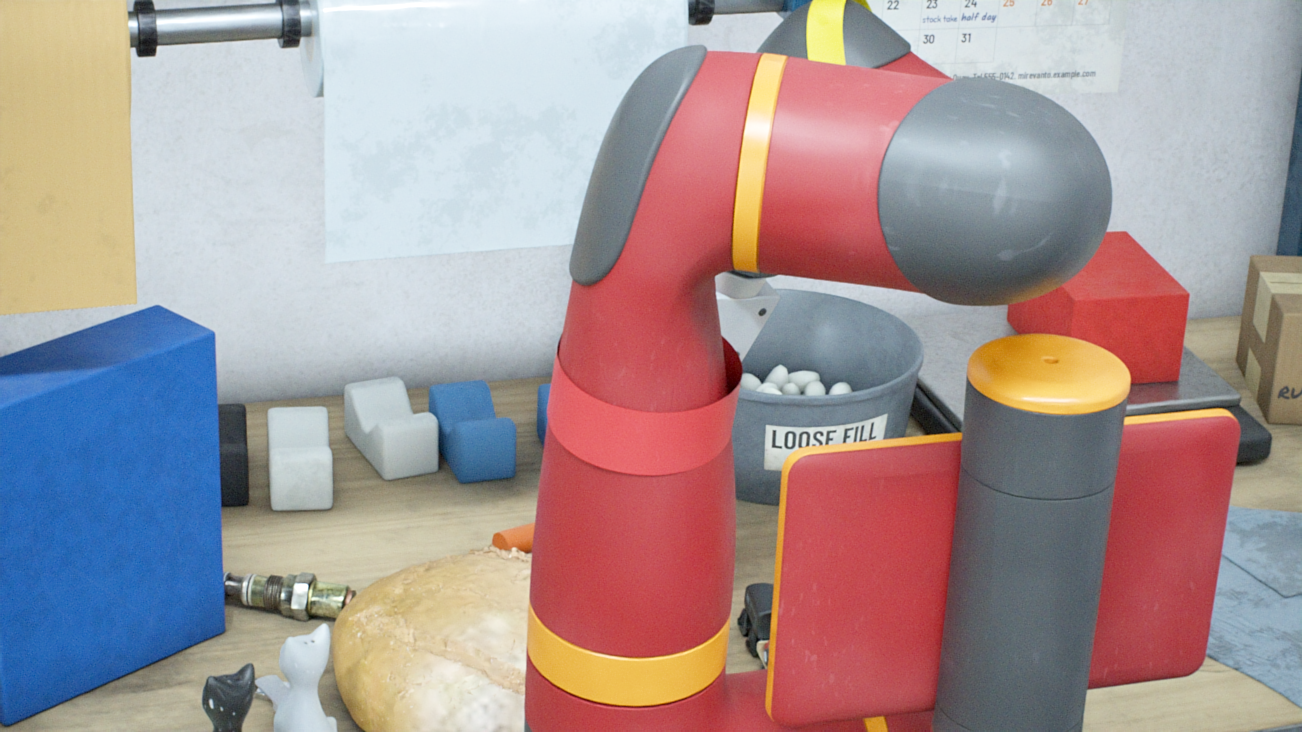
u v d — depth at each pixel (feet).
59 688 6.087
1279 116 8.292
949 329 7.945
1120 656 4.729
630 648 4.437
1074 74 8.005
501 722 5.831
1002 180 3.932
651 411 4.223
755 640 6.420
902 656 4.589
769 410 7.036
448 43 5.716
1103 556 4.455
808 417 7.041
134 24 5.605
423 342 7.741
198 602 6.340
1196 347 8.284
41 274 5.593
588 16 5.792
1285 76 8.236
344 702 6.071
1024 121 3.971
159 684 6.218
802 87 4.024
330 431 7.484
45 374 5.853
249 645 6.402
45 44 5.410
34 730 6.007
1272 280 7.855
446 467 7.313
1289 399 7.751
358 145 5.753
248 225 7.426
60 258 5.591
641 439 4.237
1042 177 3.939
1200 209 8.349
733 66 4.060
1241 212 8.400
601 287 4.144
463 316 7.744
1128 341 7.574
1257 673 6.465
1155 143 8.197
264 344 7.593
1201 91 8.167
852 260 4.044
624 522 4.320
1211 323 8.464
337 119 5.713
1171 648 4.757
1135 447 4.548
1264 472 7.497
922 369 7.673
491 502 7.137
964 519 4.433
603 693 4.488
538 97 5.831
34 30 5.403
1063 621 4.432
